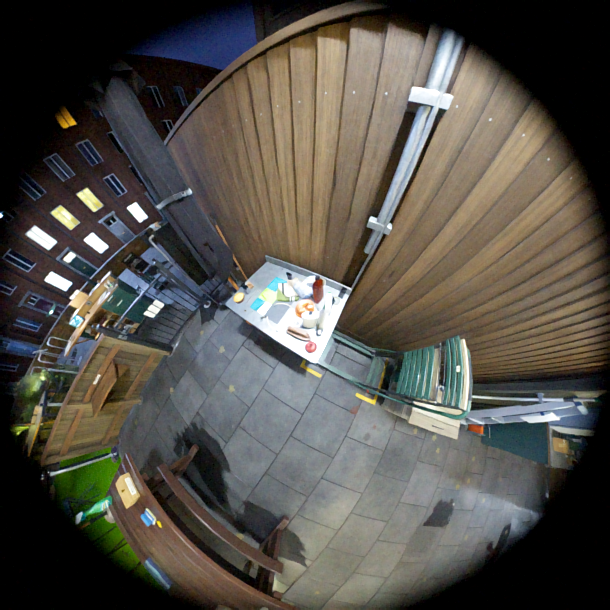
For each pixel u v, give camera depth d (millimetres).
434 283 437
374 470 720
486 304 292
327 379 1295
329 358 1416
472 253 242
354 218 444
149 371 1098
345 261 674
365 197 350
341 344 1499
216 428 963
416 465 654
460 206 181
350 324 1273
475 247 222
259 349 1476
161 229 666
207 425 965
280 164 359
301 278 910
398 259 474
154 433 760
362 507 492
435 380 470
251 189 523
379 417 1032
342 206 426
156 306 1042
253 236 886
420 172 188
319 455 867
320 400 1179
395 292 632
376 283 665
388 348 1230
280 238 776
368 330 1166
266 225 726
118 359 682
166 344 1298
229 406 1113
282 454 874
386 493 543
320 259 769
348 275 744
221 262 782
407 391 592
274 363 1392
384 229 360
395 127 129
